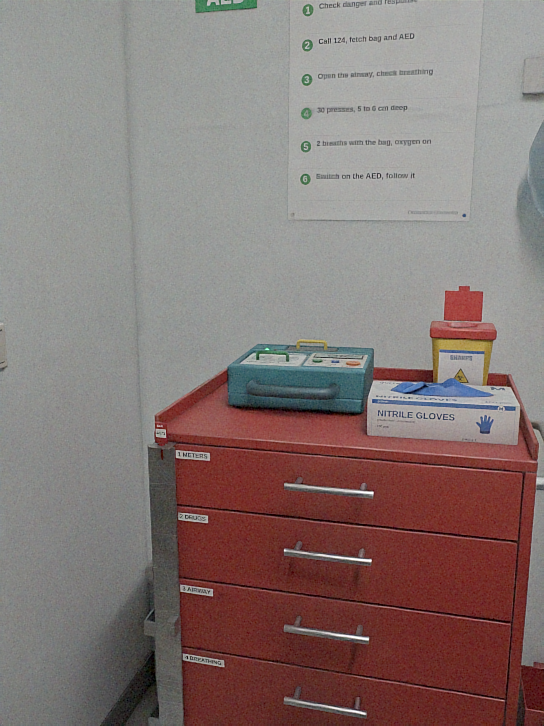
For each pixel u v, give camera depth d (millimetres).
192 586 1180
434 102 1463
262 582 1144
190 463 1132
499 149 1452
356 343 1615
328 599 1119
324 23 1486
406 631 1095
